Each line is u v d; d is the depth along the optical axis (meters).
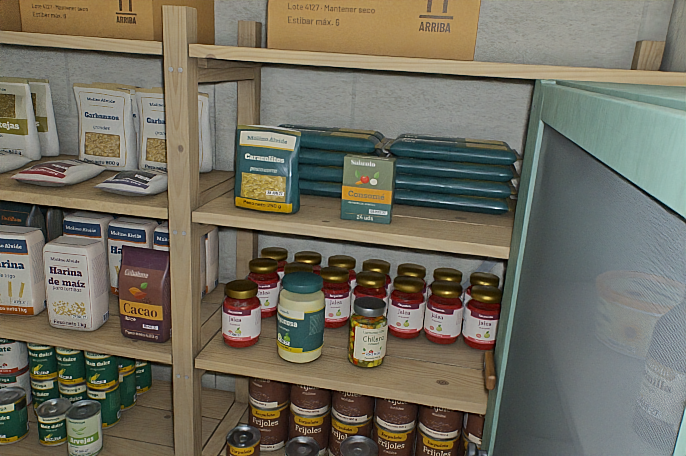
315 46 1.002
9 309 1.298
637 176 0.339
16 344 1.457
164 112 1.306
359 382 1.118
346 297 1.313
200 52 0.995
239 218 1.065
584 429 0.413
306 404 1.346
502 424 0.819
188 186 1.065
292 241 1.493
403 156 1.195
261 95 1.404
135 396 1.554
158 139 1.324
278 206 1.083
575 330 0.468
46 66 1.493
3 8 1.133
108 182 1.154
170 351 1.190
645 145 0.332
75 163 1.255
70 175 1.195
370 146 1.194
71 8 1.091
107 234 1.411
